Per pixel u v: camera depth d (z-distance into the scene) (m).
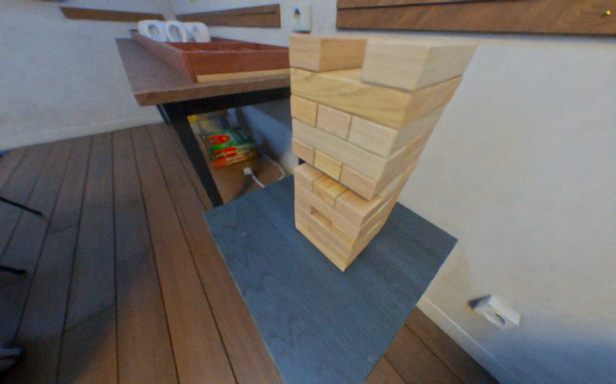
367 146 0.218
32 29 1.349
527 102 0.324
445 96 0.241
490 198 0.423
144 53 0.827
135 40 1.337
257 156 1.146
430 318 0.736
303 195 0.397
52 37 1.416
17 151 1.547
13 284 0.776
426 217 0.571
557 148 0.319
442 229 0.546
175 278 0.819
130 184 1.285
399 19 0.407
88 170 1.387
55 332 0.662
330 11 0.536
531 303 0.447
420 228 0.533
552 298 0.411
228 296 0.772
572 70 0.278
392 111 0.179
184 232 1.005
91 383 0.572
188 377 0.589
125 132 1.892
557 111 0.303
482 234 0.468
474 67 0.356
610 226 0.310
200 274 0.836
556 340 0.438
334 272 0.425
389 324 0.353
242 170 1.032
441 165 0.475
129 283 0.796
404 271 0.434
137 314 0.712
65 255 0.879
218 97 0.492
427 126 0.264
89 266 0.844
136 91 0.359
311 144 0.296
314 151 0.300
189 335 0.670
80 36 1.491
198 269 0.853
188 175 1.390
